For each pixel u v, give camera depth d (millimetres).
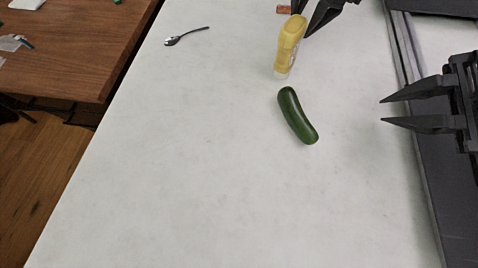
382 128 408
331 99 439
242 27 541
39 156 1195
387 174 367
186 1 591
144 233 326
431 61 486
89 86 526
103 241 322
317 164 376
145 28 672
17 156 1195
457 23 546
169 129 408
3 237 1009
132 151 388
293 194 352
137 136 402
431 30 534
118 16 648
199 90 451
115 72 563
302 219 335
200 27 542
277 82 460
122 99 441
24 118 1309
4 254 977
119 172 370
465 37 522
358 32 531
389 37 523
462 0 517
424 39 519
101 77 539
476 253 274
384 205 344
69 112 589
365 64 483
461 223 291
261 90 450
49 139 1243
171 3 588
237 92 448
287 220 334
